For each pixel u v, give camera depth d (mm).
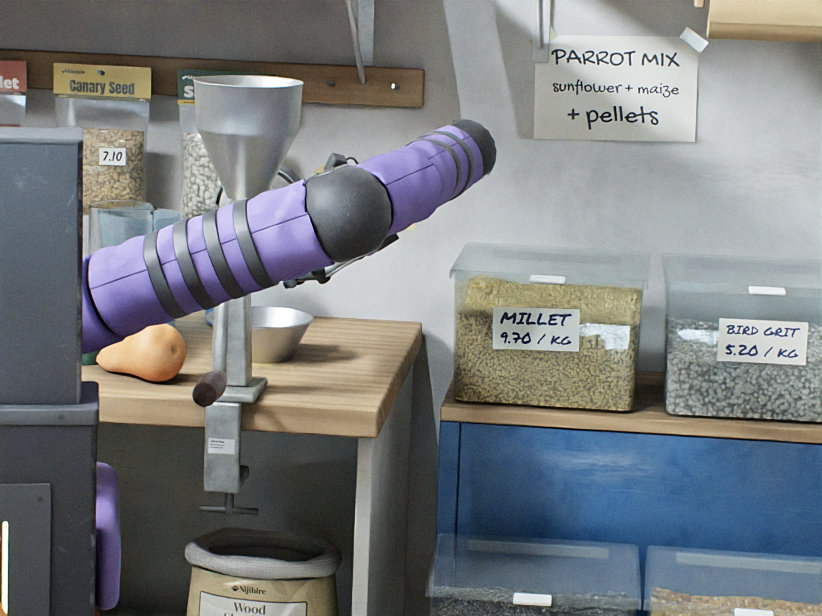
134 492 3149
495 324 2802
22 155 2113
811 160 2994
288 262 2315
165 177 3083
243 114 2585
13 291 2136
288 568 2780
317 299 3094
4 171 2114
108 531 2291
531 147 3027
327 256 2315
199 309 2353
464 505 2835
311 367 2773
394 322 3059
